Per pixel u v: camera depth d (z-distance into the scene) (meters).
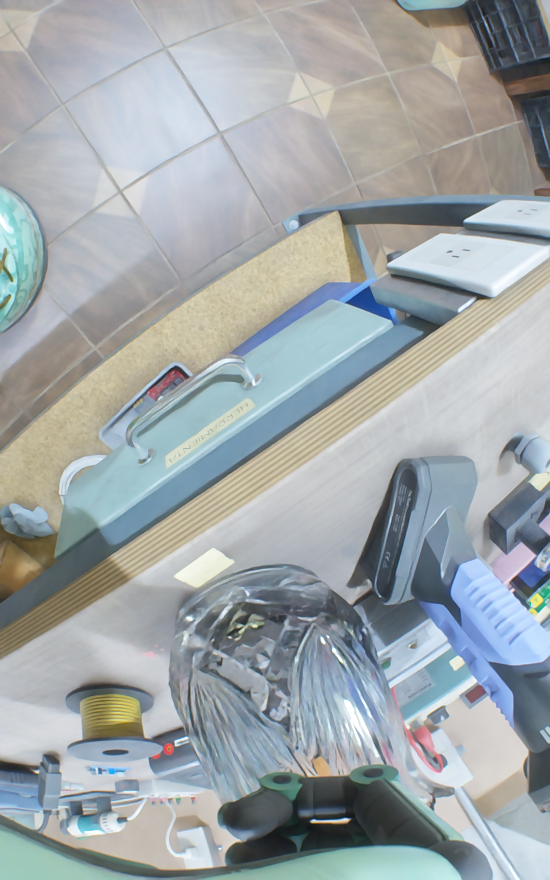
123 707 0.208
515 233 0.229
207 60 0.592
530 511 0.249
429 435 0.190
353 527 0.205
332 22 0.598
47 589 0.229
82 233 0.721
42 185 0.624
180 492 0.235
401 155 0.869
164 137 0.672
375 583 0.203
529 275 0.186
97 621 0.174
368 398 0.180
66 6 0.390
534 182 1.045
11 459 0.685
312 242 0.702
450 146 0.890
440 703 0.336
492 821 0.299
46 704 0.204
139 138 0.653
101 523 0.256
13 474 0.702
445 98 0.796
